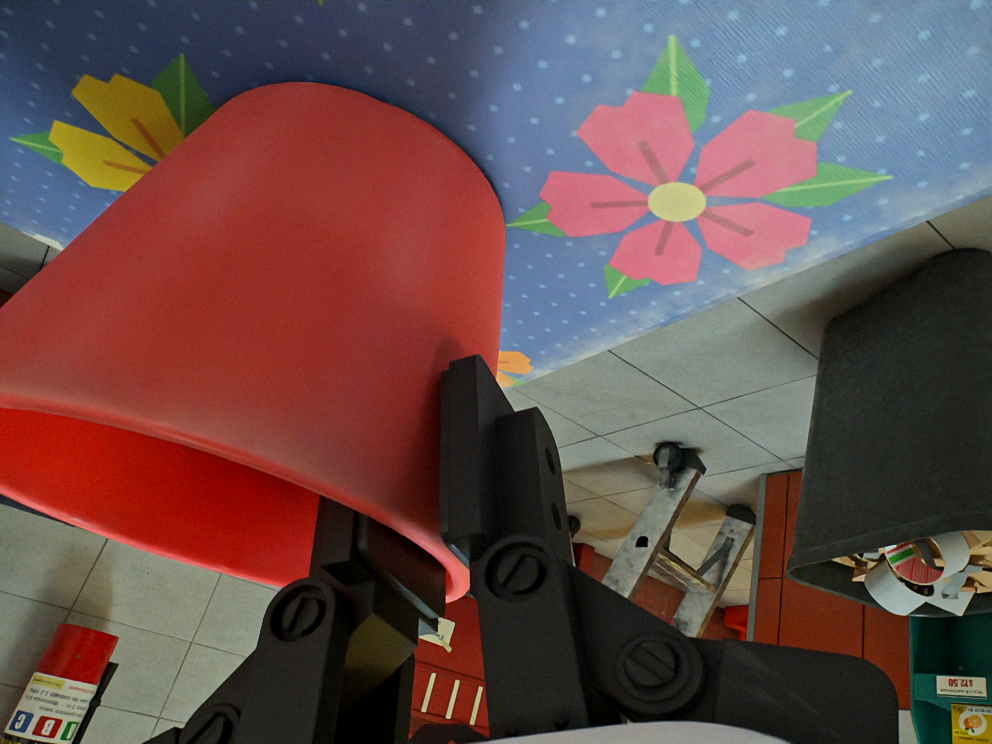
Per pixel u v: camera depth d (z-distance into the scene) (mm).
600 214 178
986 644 1375
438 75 151
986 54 124
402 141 153
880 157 147
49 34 163
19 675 1749
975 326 1030
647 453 2010
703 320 1418
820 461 1183
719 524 2382
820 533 1111
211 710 110
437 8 138
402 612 122
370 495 113
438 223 148
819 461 1186
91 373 104
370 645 115
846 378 1211
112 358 106
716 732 70
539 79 147
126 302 113
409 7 139
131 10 153
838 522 1085
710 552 2170
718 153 154
